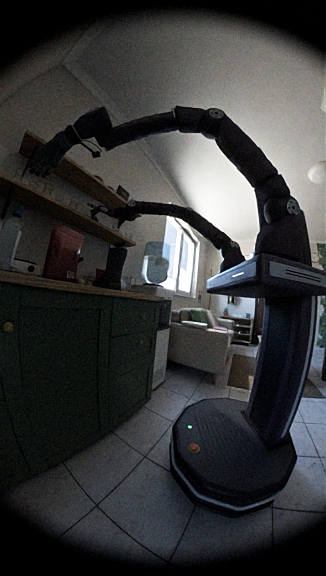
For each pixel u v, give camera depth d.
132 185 1.208
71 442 0.340
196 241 3.154
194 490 0.228
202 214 2.581
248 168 0.294
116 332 0.615
